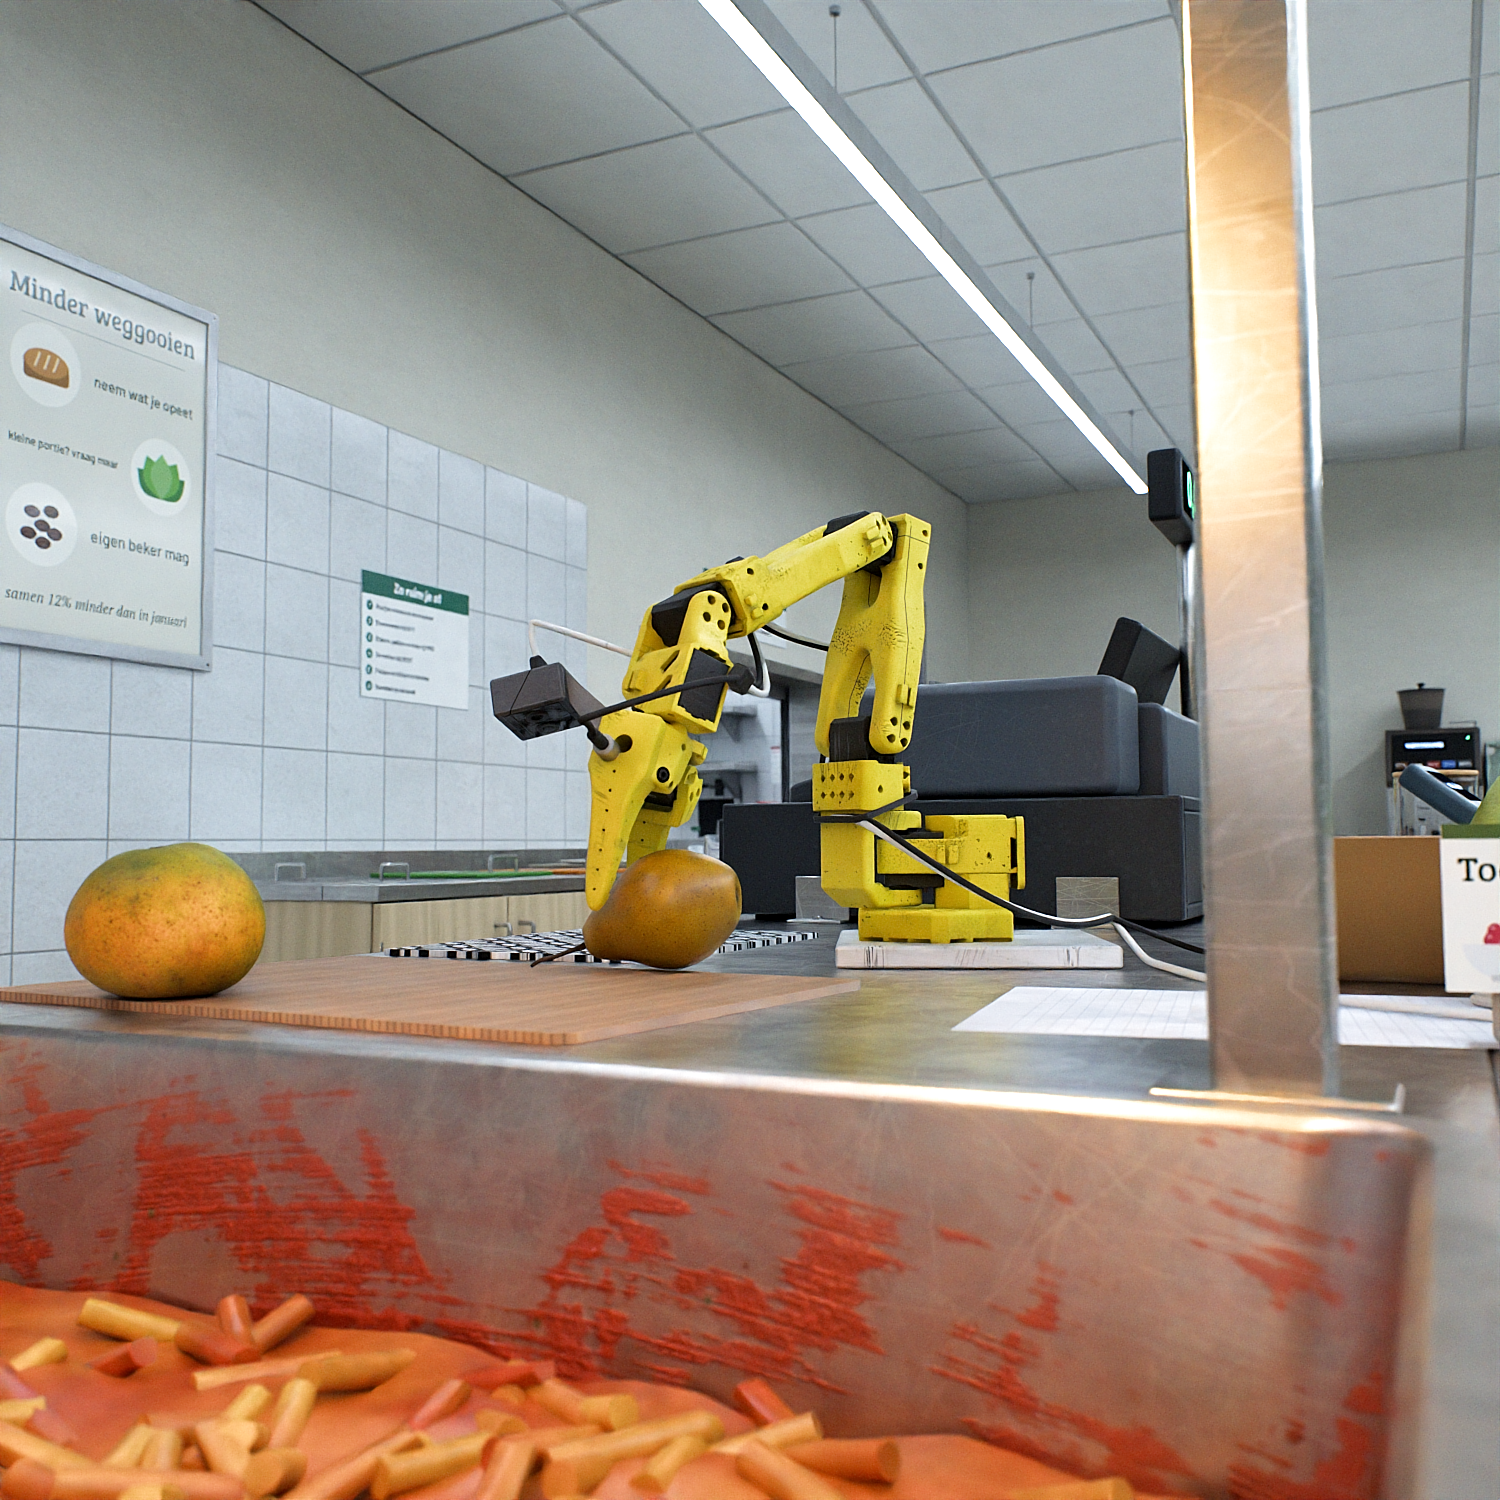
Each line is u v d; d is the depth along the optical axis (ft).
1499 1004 1.564
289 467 10.664
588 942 2.477
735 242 14.685
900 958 2.613
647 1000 1.983
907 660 2.771
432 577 12.136
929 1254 1.227
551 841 13.611
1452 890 1.593
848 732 2.799
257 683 10.301
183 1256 1.569
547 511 13.744
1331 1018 1.198
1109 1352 1.153
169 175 9.744
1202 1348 1.125
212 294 10.052
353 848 11.145
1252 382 1.246
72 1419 1.221
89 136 9.169
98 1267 1.618
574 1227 1.374
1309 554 1.219
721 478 17.132
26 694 8.618
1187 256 1.279
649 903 2.371
